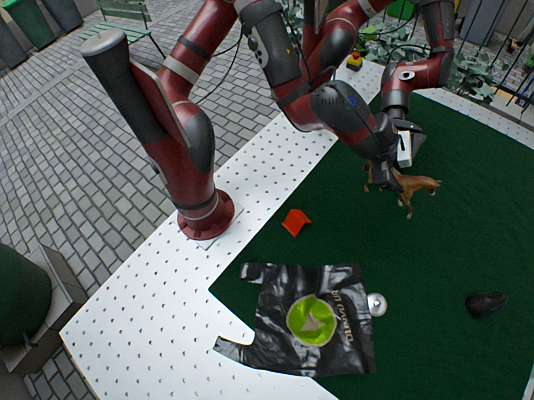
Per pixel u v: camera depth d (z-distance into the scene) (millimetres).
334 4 2599
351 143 506
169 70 623
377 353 614
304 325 631
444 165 907
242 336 667
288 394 584
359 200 857
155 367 633
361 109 455
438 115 1053
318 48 802
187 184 628
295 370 607
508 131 983
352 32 775
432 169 902
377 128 475
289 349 632
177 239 835
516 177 854
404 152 500
